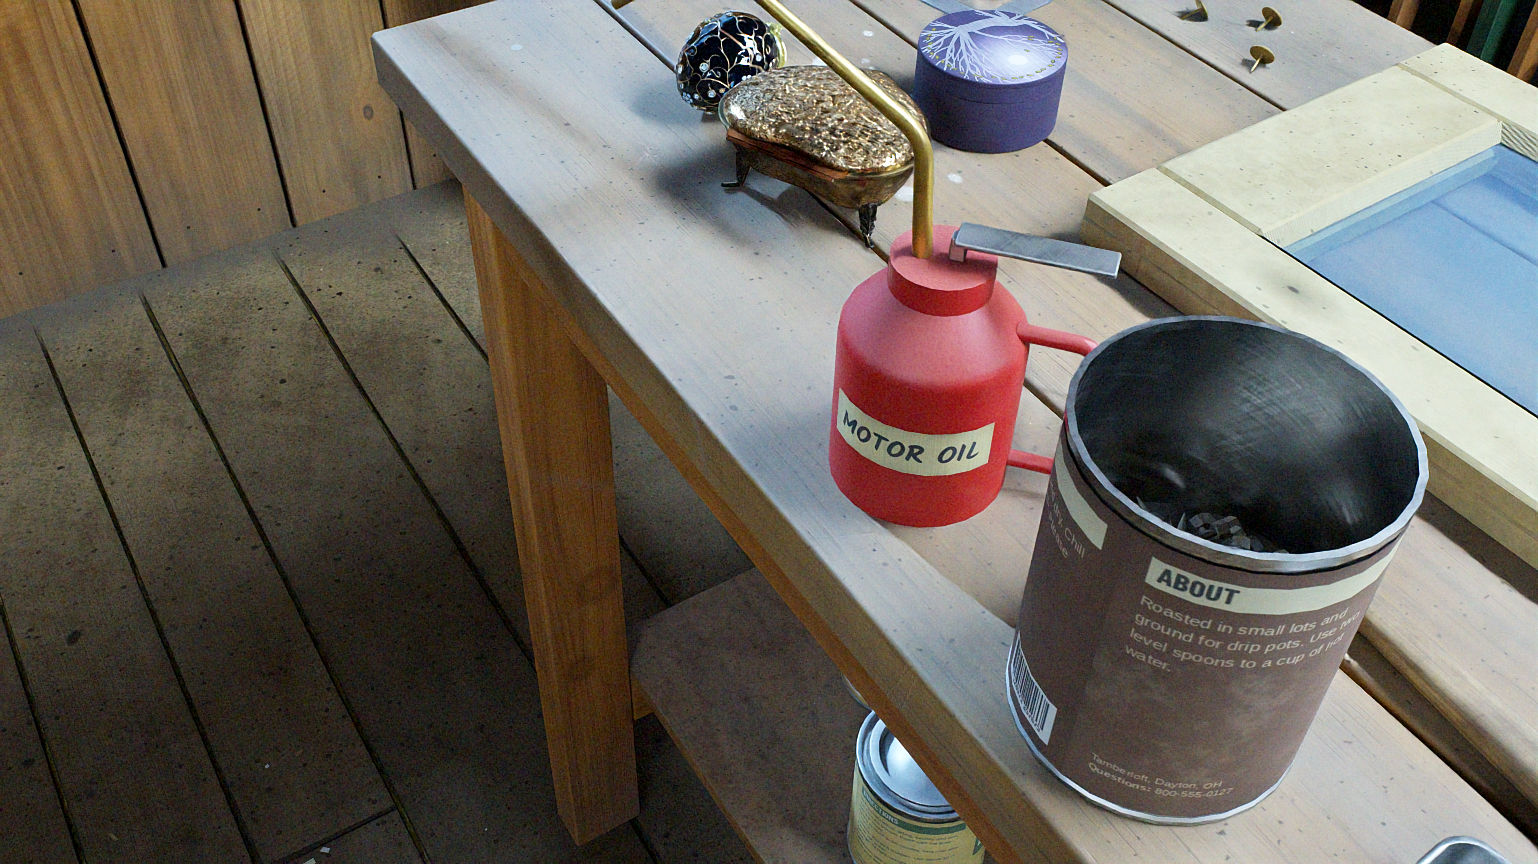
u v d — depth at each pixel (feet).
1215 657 1.360
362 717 4.912
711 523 5.590
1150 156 2.523
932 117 2.524
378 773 4.754
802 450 1.975
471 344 6.331
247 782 4.720
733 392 2.058
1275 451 1.579
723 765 3.896
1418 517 1.907
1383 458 1.440
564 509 3.534
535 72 2.689
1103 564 1.369
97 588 5.296
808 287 2.237
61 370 6.157
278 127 6.561
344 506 5.617
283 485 5.692
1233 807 1.558
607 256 2.284
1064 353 2.134
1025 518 1.891
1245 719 1.429
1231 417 1.583
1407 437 1.387
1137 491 1.677
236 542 5.472
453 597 5.299
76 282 6.481
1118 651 1.415
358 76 6.625
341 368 6.201
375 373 6.181
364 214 6.994
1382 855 1.545
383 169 6.998
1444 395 1.946
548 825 4.627
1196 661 1.371
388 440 5.887
